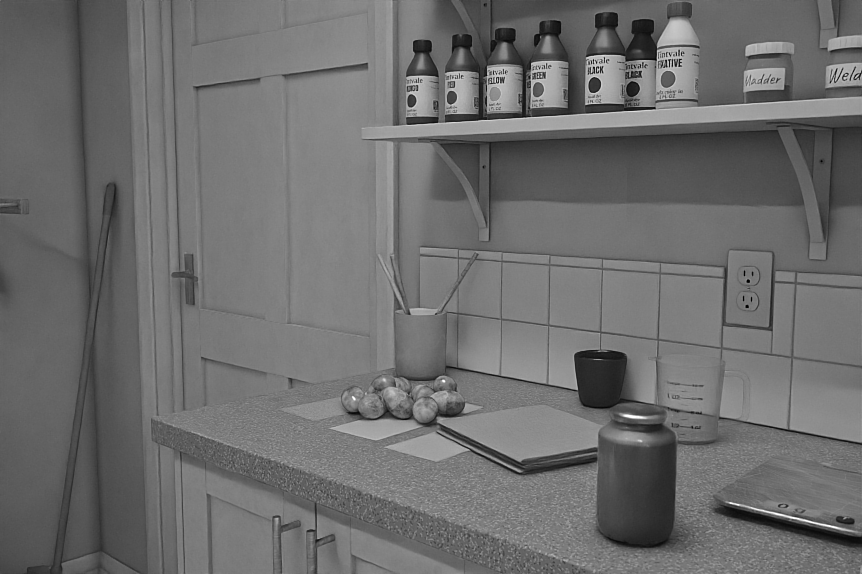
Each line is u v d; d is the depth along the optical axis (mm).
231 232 2472
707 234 1418
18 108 2675
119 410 2810
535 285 1651
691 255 1439
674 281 1457
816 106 1083
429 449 1253
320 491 1144
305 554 1243
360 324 2138
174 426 1379
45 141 2741
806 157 1303
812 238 1298
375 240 2057
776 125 1180
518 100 1475
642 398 1516
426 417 1362
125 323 2737
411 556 1096
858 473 1095
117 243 2729
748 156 1362
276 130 2275
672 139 1445
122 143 2658
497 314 1718
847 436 1290
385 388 1461
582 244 1580
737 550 908
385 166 1880
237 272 2468
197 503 1427
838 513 962
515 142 1662
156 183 2579
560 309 1617
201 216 2567
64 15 2753
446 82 1541
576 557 891
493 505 1035
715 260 1412
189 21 2501
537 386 1647
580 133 1420
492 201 1711
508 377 1715
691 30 1261
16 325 2722
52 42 2733
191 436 1347
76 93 2799
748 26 1345
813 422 1322
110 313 2797
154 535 2699
